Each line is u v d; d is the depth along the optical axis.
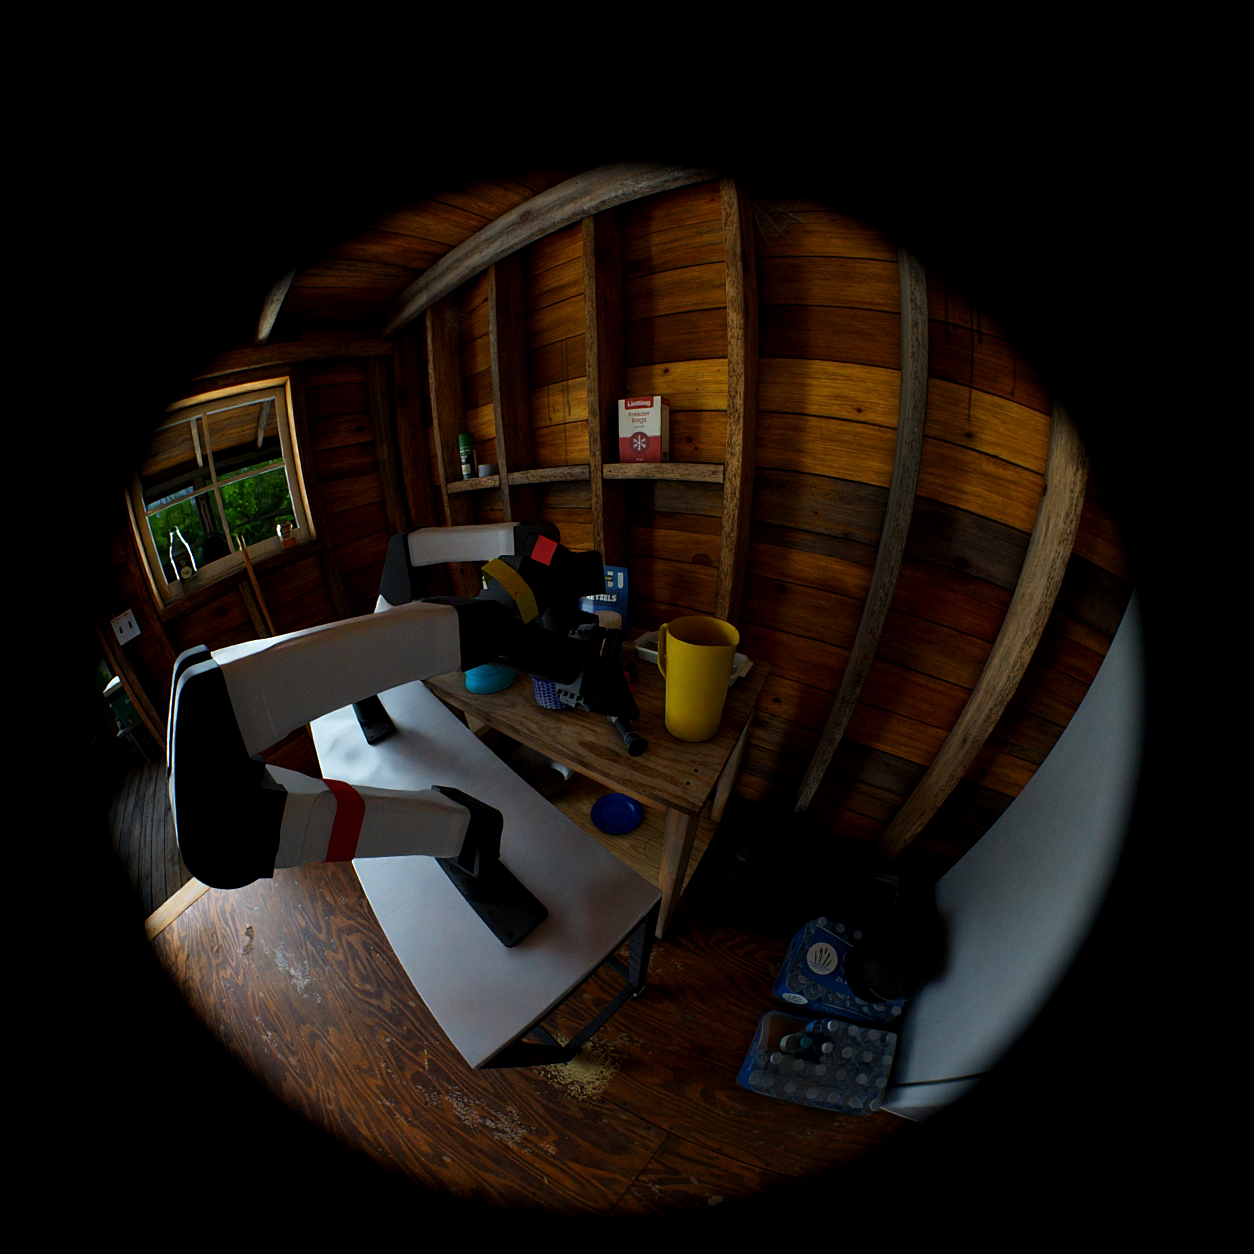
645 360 0.786
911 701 0.868
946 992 0.500
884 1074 0.490
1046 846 0.408
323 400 0.991
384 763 0.599
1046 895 0.347
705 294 0.590
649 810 1.314
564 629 0.617
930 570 0.684
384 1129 0.419
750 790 1.406
